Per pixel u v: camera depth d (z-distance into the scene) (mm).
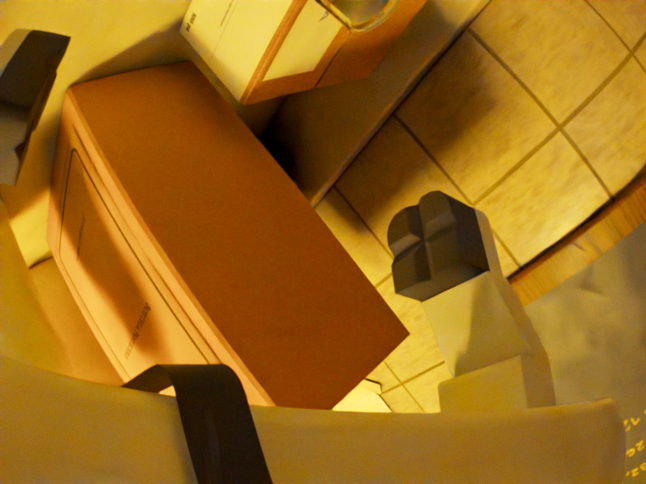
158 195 223
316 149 440
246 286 223
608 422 84
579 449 69
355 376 228
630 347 302
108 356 324
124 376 315
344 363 229
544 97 299
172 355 240
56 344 224
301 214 269
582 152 296
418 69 342
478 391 86
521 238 356
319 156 441
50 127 245
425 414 52
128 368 300
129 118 239
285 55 230
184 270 210
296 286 239
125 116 239
